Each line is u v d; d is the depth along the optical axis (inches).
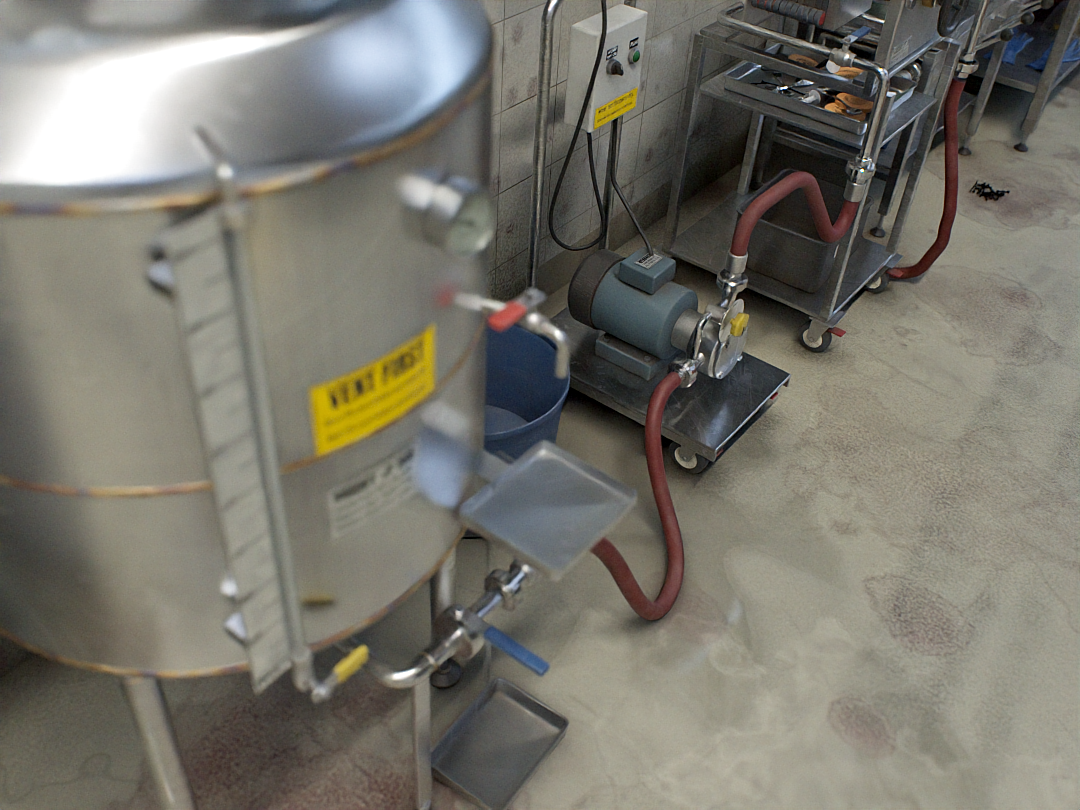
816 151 123.61
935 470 93.53
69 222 30.39
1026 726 73.84
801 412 98.59
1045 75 136.90
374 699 72.48
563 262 109.98
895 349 107.05
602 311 91.06
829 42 142.58
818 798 68.75
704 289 113.39
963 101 135.44
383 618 77.76
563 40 92.41
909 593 82.49
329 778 67.85
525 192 98.24
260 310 34.21
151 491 37.51
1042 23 156.64
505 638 55.37
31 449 36.24
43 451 36.24
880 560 84.97
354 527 42.90
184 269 29.72
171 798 52.69
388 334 38.47
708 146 126.10
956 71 100.01
